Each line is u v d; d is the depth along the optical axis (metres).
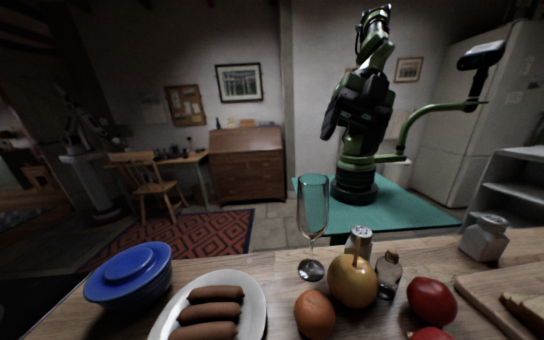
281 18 1.749
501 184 1.349
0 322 0.316
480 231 0.359
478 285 0.304
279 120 2.462
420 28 1.854
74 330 0.292
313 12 1.749
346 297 0.272
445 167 2.038
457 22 1.853
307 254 0.414
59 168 2.313
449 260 0.376
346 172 0.617
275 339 0.265
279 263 0.395
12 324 0.312
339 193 0.645
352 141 0.597
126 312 0.285
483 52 0.485
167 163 2.036
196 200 2.486
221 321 0.265
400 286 0.329
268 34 2.074
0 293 0.371
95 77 2.134
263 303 0.300
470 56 0.506
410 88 2.079
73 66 2.078
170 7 1.927
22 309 0.336
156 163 2.028
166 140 2.474
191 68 2.160
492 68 1.551
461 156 1.858
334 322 0.257
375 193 0.625
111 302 0.267
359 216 0.560
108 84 2.173
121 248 1.766
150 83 2.195
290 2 1.706
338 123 0.400
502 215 1.421
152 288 0.297
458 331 0.261
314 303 0.262
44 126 2.165
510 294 0.275
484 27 1.885
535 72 1.503
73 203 2.467
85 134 2.124
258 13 1.993
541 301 0.240
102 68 2.105
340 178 0.647
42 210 2.646
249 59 2.159
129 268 0.296
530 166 1.344
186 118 2.368
